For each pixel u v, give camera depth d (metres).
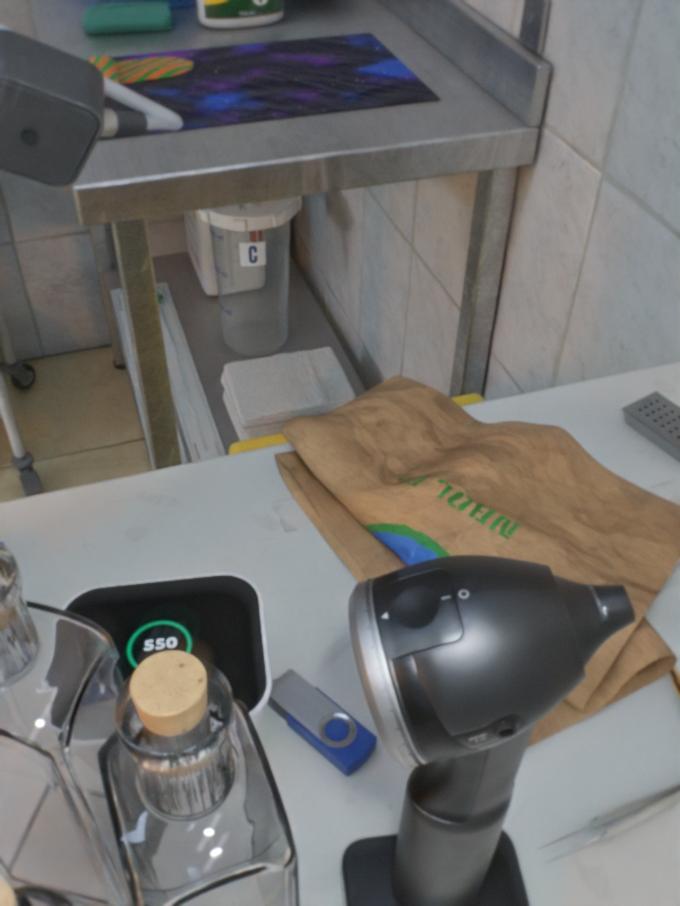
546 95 0.857
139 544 0.465
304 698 0.388
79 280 1.963
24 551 0.460
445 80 0.957
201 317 1.737
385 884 0.332
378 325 1.502
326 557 0.460
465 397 1.013
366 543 0.465
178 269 1.866
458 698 0.199
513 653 0.199
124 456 1.819
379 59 0.999
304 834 0.354
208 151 0.817
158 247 1.972
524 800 0.365
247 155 0.811
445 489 0.449
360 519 0.459
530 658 0.200
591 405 0.555
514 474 0.473
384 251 1.396
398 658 0.201
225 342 1.677
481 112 0.894
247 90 0.925
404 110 0.894
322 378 1.486
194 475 0.503
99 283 1.901
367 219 1.443
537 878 0.342
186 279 1.837
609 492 0.491
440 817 0.267
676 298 0.733
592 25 0.764
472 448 0.486
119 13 1.045
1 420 1.895
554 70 0.835
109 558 0.457
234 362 1.510
